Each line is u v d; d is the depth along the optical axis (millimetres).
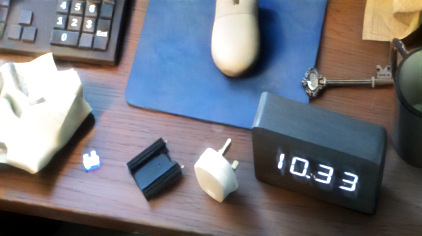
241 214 1263
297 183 1259
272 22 1369
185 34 1358
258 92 1326
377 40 1346
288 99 1209
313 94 1320
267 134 1200
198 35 1358
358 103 1328
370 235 1256
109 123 1309
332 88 1336
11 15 1352
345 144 1187
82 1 1360
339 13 1382
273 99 1208
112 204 1265
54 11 1355
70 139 1298
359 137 1191
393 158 1298
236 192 1275
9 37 1337
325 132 1193
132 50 1352
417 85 1294
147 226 1259
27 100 1276
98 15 1354
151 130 1306
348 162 1195
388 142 1307
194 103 1318
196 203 1268
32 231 2021
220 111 1314
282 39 1358
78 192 1270
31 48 1336
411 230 1260
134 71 1335
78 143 1297
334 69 1347
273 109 1203
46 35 1343
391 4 1385
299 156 1215
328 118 1200
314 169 1226
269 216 1263
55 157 1288
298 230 1257
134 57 1343
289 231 1256
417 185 1284
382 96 1333
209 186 1252
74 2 1355
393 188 1282
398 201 1275
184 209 1264
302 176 1245
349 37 1367
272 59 1346
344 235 1255
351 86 1338
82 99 1289
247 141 1303
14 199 1265
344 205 1266
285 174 1252
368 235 1256
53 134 1271
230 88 1328
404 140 1262
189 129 1308
